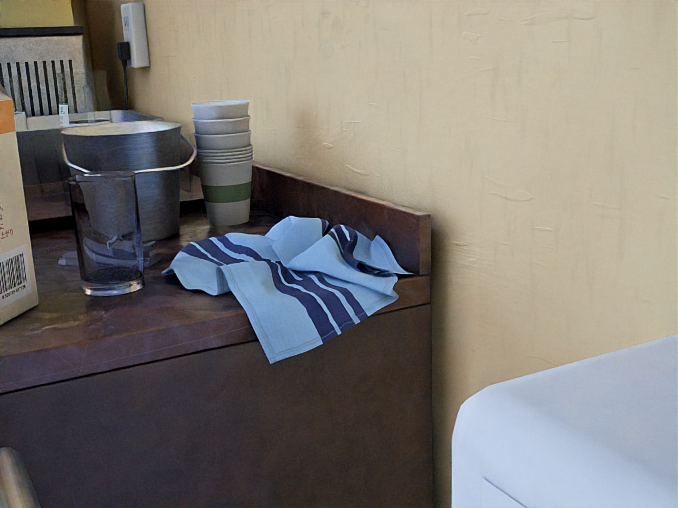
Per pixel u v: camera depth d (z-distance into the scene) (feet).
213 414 2.427
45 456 2.219
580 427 0.564
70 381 2.209
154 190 3.199
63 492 2.263
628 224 2.011
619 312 2.081
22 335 2.267
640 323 2.026
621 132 1.987
